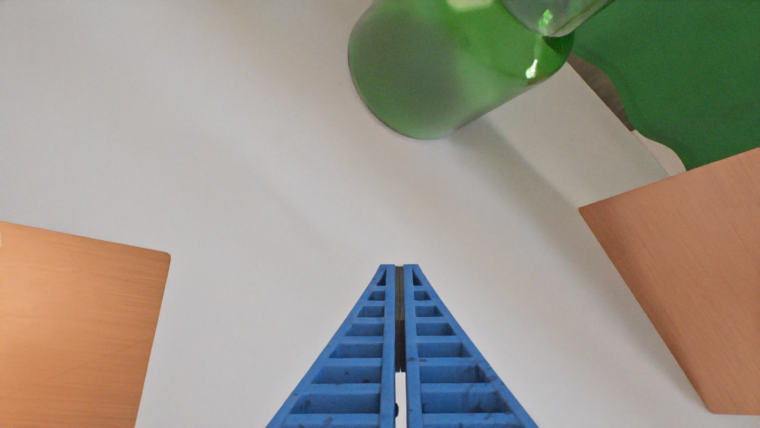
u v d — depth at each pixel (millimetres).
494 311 379
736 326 402
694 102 450
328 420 87
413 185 370
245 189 315
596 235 440
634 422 417
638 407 423
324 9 368
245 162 319
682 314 427
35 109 274
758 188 343
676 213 386
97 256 271
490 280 383
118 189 284
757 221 354
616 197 410
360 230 344
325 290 325
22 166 266
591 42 463
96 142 284
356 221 344
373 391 95
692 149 504
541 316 398
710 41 425
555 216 426
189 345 284
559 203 431
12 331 249
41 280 258
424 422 87
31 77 277
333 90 357
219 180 310
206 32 325
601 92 1119
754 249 365
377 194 356
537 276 404
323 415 88
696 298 411
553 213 426
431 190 376
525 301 394
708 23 419
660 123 479
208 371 285
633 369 429
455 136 397
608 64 484
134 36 305
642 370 434
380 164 362
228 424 284
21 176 265
